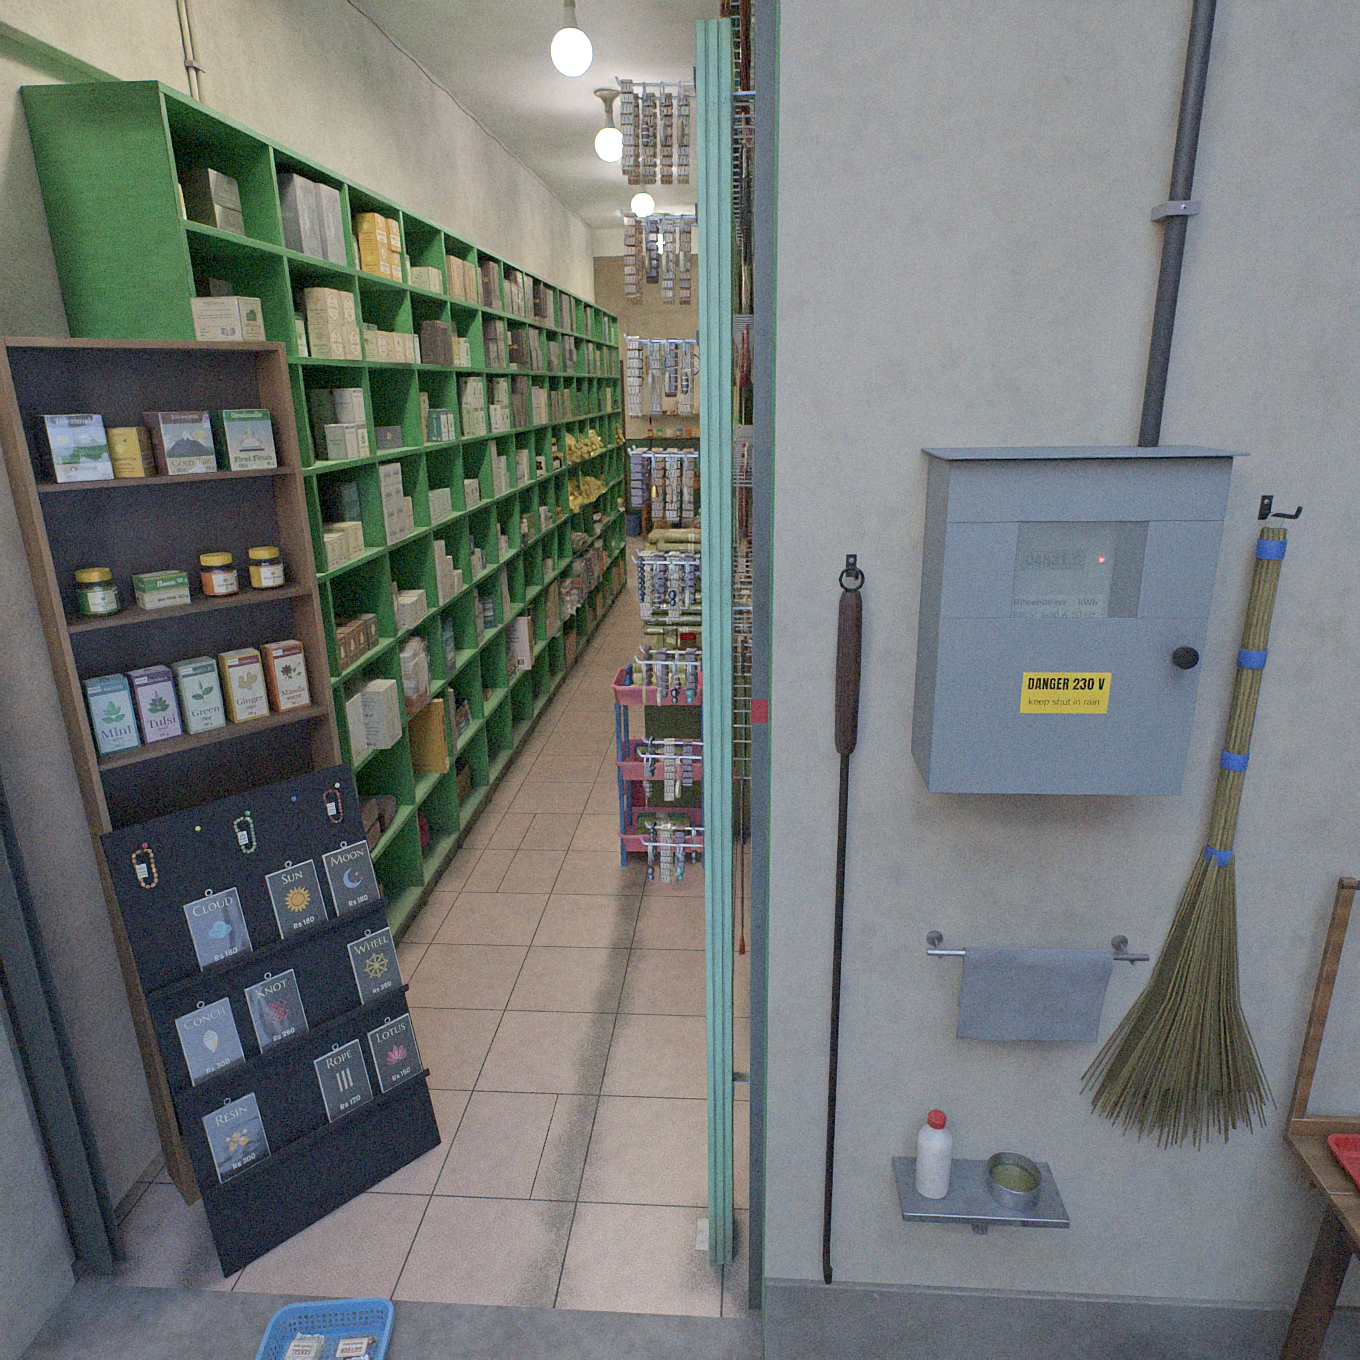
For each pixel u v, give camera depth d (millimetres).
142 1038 2091
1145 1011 1350
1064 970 1298
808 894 1359
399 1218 2125
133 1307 1927
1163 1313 1532
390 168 3649
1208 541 1042
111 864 1872
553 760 4722
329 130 3122
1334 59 1011
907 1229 1531
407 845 3337
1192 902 1287
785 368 1144
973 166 1065
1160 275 1059
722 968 1781
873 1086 1451
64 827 1999
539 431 5484
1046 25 1019
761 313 1334
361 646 2879
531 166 5869
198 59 2350
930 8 1022
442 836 3762
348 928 2193
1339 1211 1257
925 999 1398
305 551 2056
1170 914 1329
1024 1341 1570
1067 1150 1462
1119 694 1101
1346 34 1003
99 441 1757
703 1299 1924
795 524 1200
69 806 2014
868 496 1183
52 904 1966
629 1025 2753
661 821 3718
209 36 2430
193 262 2367
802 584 1223
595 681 5978
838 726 1252
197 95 2351
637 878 3575
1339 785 1254
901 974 1388
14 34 1820
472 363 4109
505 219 5350
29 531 1739
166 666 1968
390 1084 2238
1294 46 1010
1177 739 1112
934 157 1065
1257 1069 1351
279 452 2036
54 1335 1873
